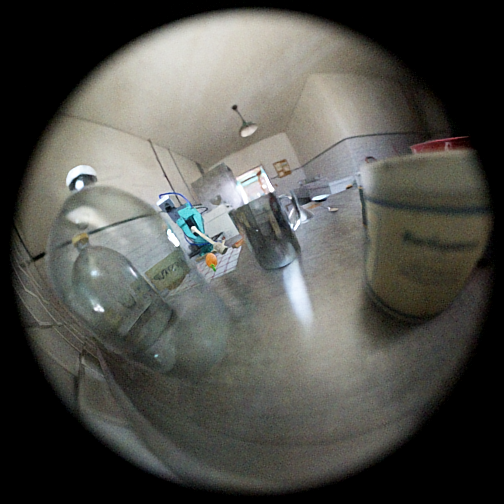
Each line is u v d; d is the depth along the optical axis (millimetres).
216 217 1645
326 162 1915
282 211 195
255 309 159
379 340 53
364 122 844
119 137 506
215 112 1134
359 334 68
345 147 1207
